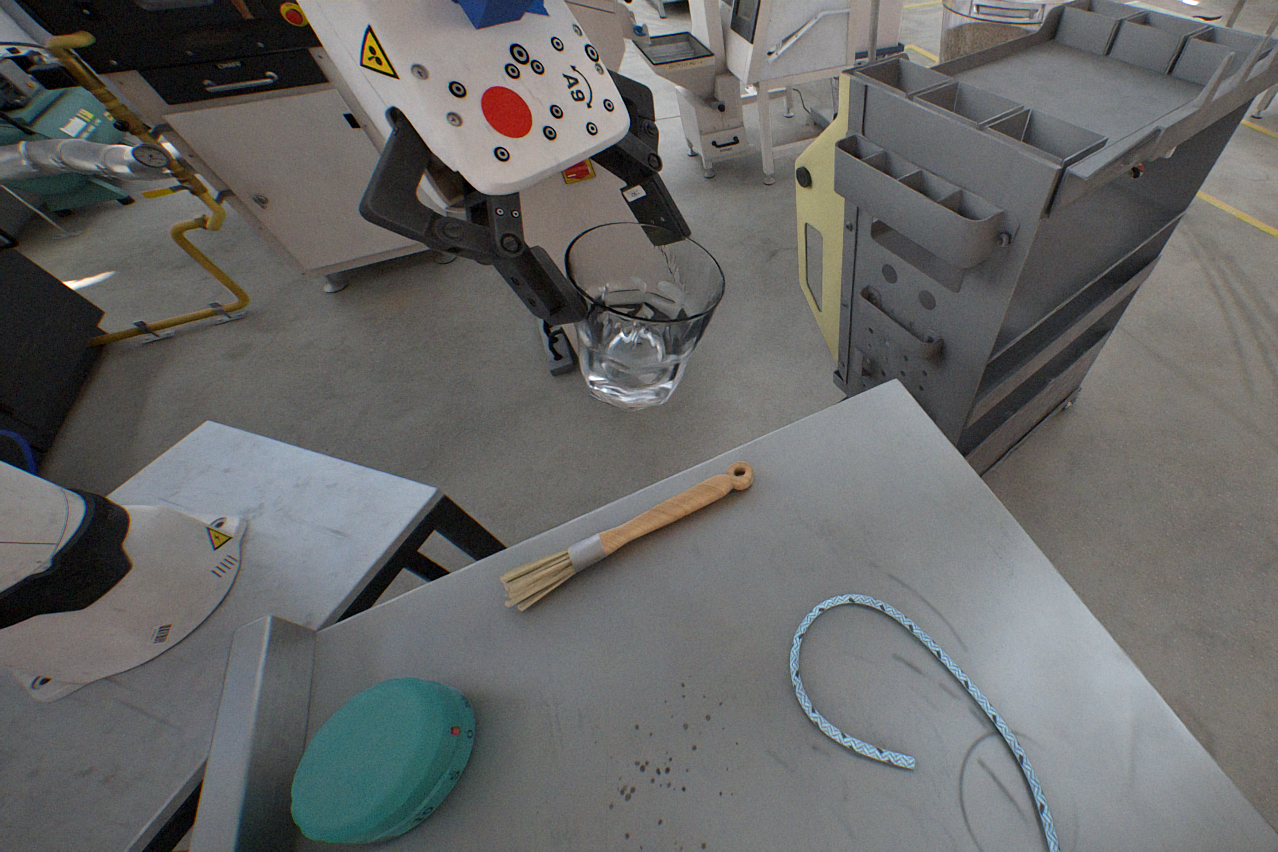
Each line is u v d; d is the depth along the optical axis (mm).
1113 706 323
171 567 509
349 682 327
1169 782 298
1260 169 2647
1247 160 2712
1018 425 1207
